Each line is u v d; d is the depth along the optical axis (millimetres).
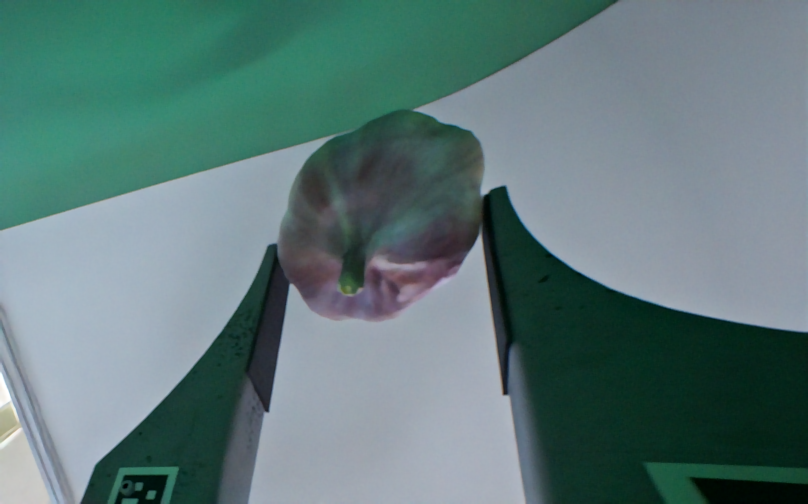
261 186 639
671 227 566
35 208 532
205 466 117
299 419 764
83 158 283
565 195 565
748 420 80
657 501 76
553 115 545
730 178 550
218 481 115
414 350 675
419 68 307
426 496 762
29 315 816
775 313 586
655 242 571
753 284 578
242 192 648
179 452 123
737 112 536
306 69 208
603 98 537
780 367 83
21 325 828
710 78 530
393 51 234
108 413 857
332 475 791
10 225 699
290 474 811
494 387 666
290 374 737
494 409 679
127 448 132
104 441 886
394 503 782
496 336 120
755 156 545
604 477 79
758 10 519
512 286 111
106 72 141
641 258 578
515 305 107
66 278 769
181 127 266
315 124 426
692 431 80
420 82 369
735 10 519
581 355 93
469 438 705
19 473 3824
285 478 817
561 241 582
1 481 3629
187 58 149
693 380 85
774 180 550
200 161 497
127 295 754
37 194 403
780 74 529
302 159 613
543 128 549
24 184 324
